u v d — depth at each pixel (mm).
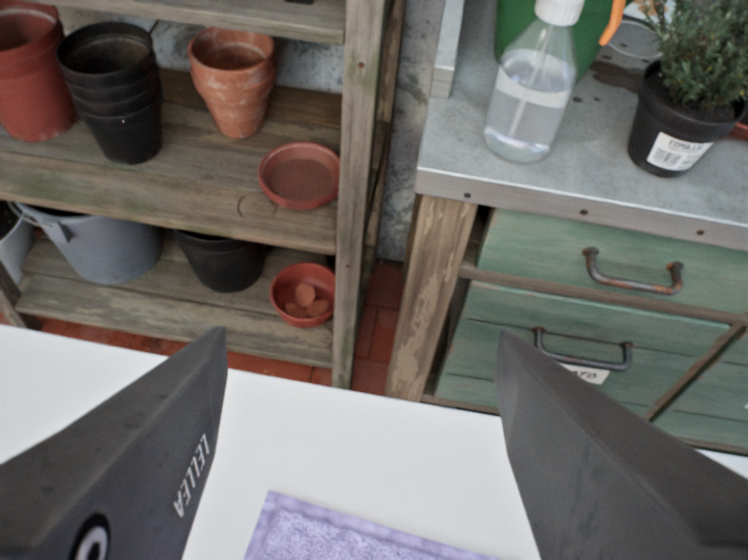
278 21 669
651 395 840
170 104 1131
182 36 1155
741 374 769
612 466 71
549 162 552
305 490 387
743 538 57
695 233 543
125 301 1298
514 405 100
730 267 620
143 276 1341
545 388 88
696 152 518
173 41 1167
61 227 1103
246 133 1082
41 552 54
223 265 1228
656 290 606
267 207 998
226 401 418
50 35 925
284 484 388
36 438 390
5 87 925
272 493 380
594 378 825
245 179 1031
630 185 544
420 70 1146
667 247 611
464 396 917
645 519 65
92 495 62
